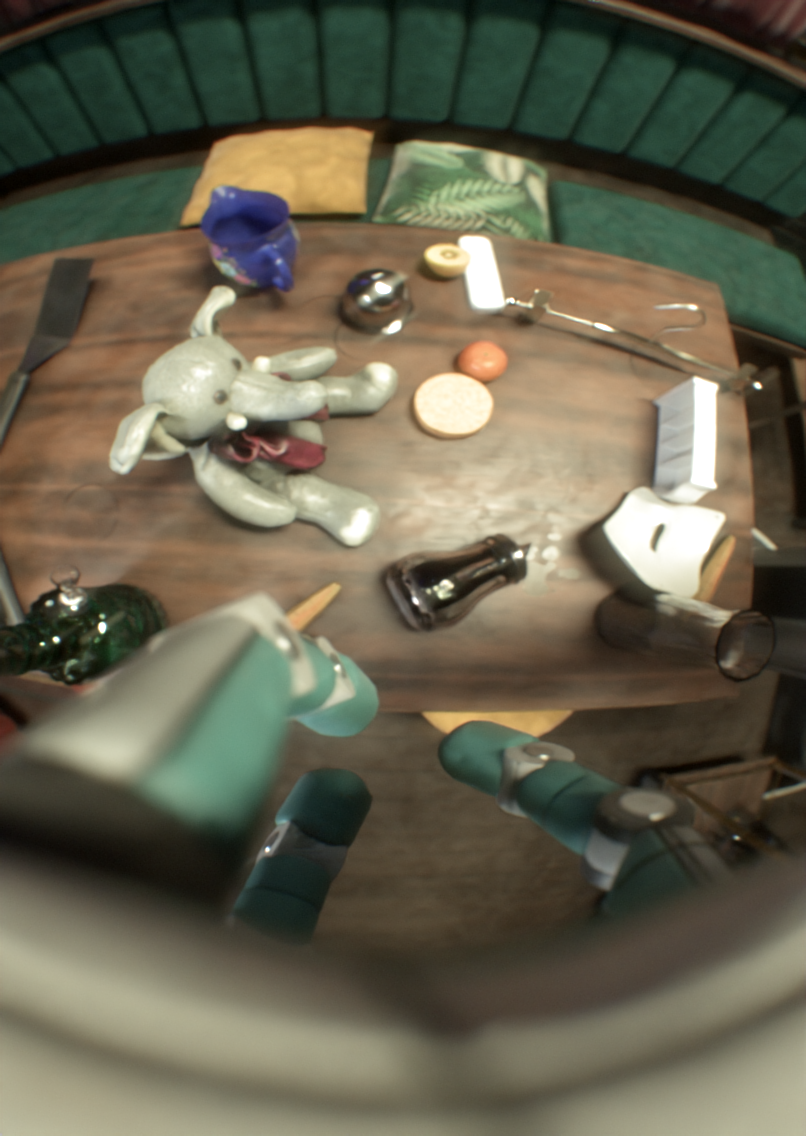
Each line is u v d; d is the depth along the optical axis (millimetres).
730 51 309
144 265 484
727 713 1308
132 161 845
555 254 522
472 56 517
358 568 495
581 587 510
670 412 515
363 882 1216
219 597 484
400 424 501
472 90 633
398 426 501
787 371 1364
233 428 334
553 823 79
